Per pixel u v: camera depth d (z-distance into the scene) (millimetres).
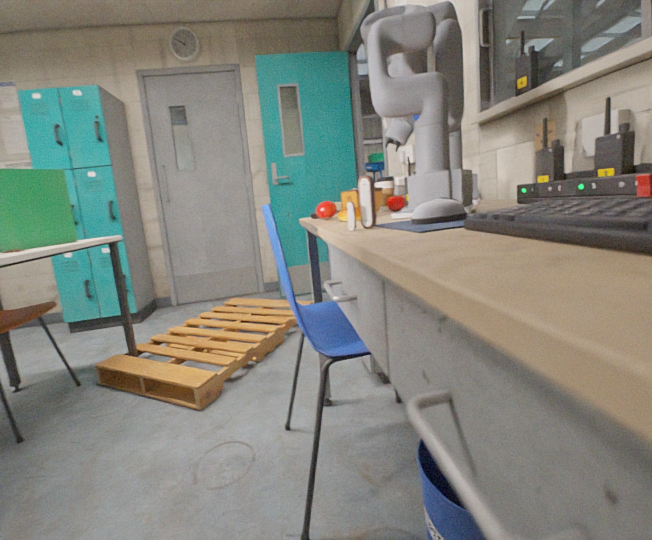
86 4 2488
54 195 1441
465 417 239
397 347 373
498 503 209
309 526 823
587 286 168
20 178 1339
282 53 3062
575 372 117
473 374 223
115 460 1184
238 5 2741
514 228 338
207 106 3023
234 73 3024
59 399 1656
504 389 191
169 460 1158
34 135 2432
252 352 1784
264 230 3259
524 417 177
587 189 640
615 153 618
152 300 3092
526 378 172
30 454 1258
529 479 178
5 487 1095
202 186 3112
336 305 1182
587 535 143
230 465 1108
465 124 1303
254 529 874
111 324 2747
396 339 374
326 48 3120
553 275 193
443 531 590
